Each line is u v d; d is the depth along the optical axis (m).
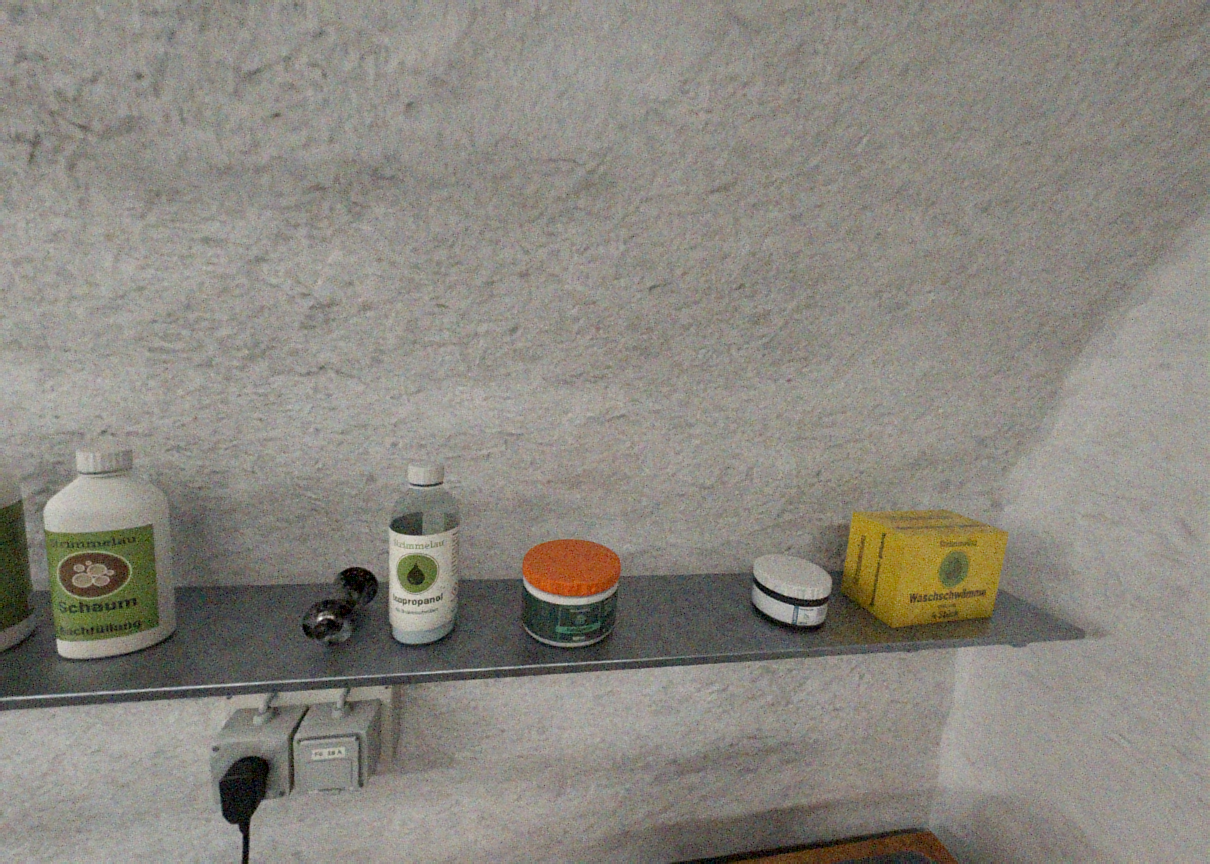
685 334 0.549
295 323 0.480
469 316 0.505
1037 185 0.504
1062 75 0.431
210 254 0.433
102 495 0.395
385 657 0.436
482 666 0.434
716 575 0.655
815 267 0.525
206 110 0.364
